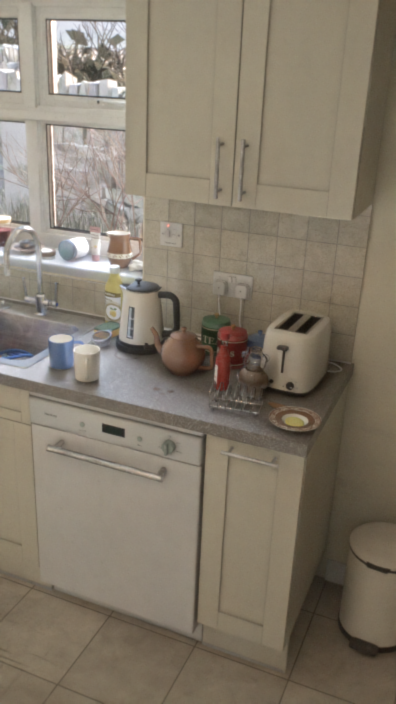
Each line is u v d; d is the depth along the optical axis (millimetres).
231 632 2228
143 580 2287
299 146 1895
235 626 2213
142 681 2232
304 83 1835
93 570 2363
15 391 2243
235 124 1935
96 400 2073
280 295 2389
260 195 1975
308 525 2173
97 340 2397
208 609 2233
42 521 2380
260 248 2360
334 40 1771
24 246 2838
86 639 2385
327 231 2251
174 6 1899
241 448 1977
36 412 2214
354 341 2351
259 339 2345
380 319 2290
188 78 1951
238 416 1981
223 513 2080
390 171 2123
